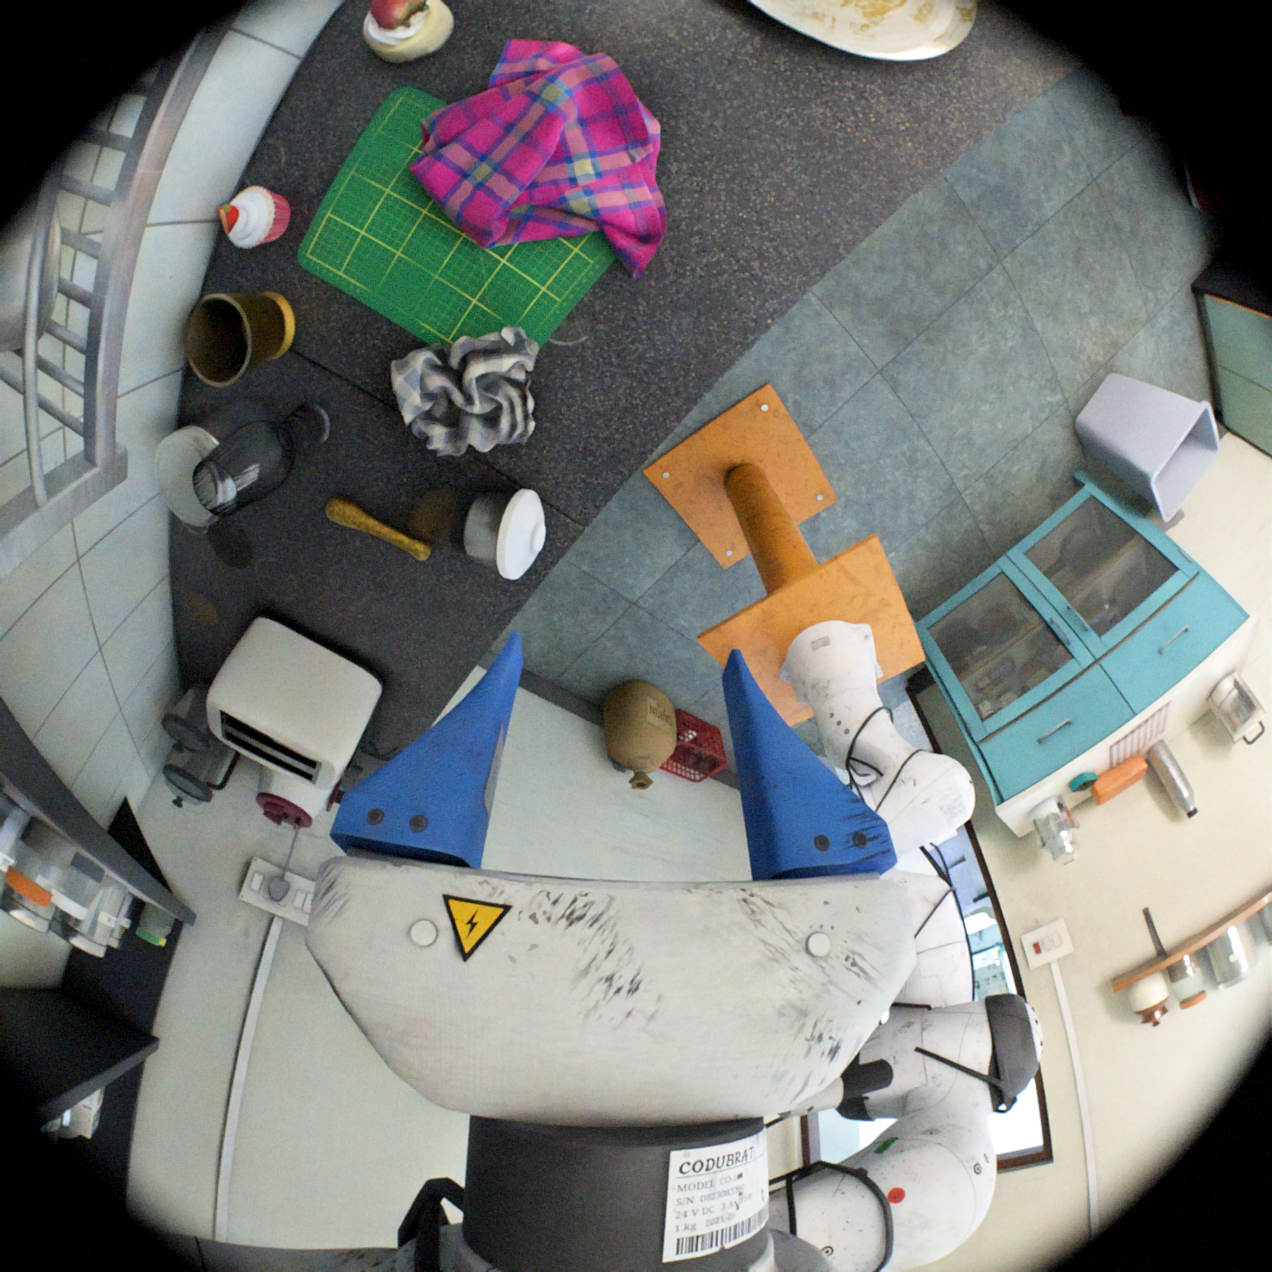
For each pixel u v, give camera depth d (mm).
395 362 367
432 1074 58
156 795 756
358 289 339
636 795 1900
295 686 606
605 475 504
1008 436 1112
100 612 406
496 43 172
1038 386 972
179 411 394
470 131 227
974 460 1192
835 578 678
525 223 304
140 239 58
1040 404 1011
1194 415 561
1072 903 925
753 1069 62
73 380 77
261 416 405
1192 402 567
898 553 1469
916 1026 290
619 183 279
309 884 908
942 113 183
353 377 408
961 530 1380
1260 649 588
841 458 1248
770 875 105
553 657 1856
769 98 213
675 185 287
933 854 3542
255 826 912
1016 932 1037
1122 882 809
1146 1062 426
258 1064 570
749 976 76
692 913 86
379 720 836
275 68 125
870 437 1191
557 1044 65
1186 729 794
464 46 170
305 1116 553
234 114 140
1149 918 663
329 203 267
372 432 456
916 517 1364
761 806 119
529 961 76
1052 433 1068
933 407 1096
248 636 596
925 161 228
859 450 1224
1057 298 758
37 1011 192
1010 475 1206
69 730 386
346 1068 694
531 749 1693
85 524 311
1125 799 917
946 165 225
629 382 429
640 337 396
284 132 195
